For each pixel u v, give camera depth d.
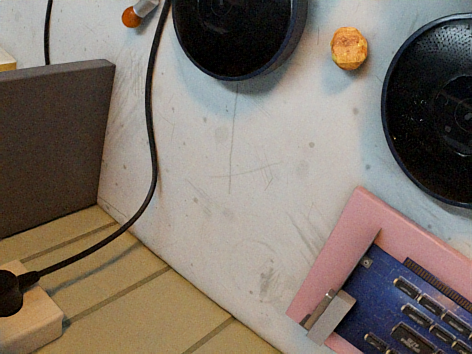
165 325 0.431
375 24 0.298
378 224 0.325
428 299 0.306
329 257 0.359
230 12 0.326
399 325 0.324
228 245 0.438
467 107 0.240
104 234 0.525
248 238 0.420
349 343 0.366
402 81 0.266
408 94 0.264
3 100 0.379
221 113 0.403
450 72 0.243
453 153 0.253
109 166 0.527
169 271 0.502
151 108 0.458
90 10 0.483
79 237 0.508
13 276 0.345
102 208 0.560
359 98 0.321
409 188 0.313
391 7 0.287
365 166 0.331
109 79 0.478
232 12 0.325
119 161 0.512
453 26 0.238
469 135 0.244
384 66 0.302
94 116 0.487
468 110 0.241
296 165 0.369
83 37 0.502
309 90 0.344
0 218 0.441
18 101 0.394
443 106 0.250
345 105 0.329
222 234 0.440
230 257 0.441
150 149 0.464
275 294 0.417
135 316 0.430
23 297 0.358
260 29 0.317
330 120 0.340
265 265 0.416
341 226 0.345
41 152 0.449
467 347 0.294
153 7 0.411
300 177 0.369
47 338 0.359
